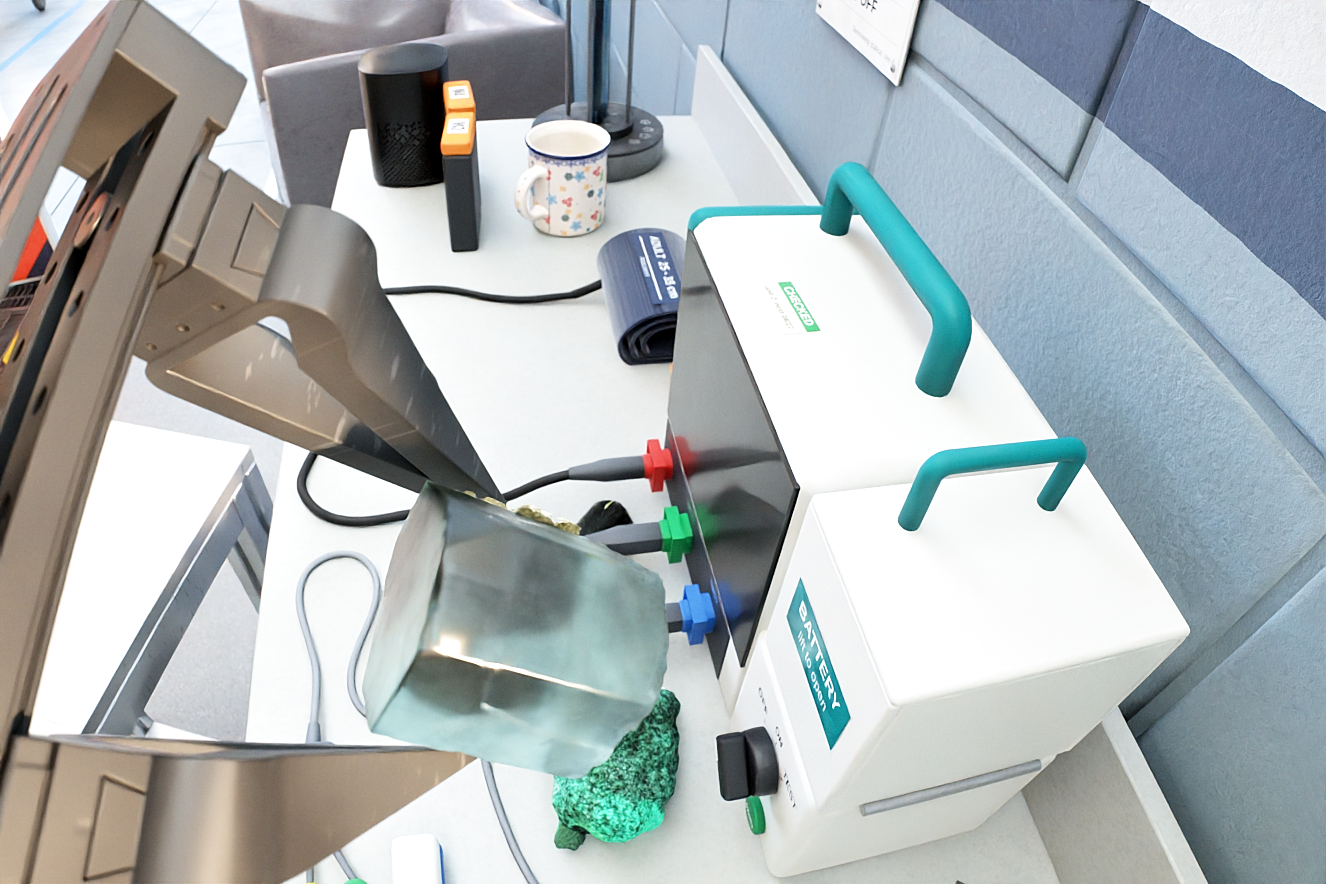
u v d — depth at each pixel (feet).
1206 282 1.048
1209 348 1.069
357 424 0.527
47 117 0.315
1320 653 0.908
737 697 1.447
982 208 1.591
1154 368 1.177
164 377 0.457
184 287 0.371
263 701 1.470
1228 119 0.961
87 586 1.598
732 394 1.269
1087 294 1.314
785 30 2.509
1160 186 1.107
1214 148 0.994
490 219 2.709
